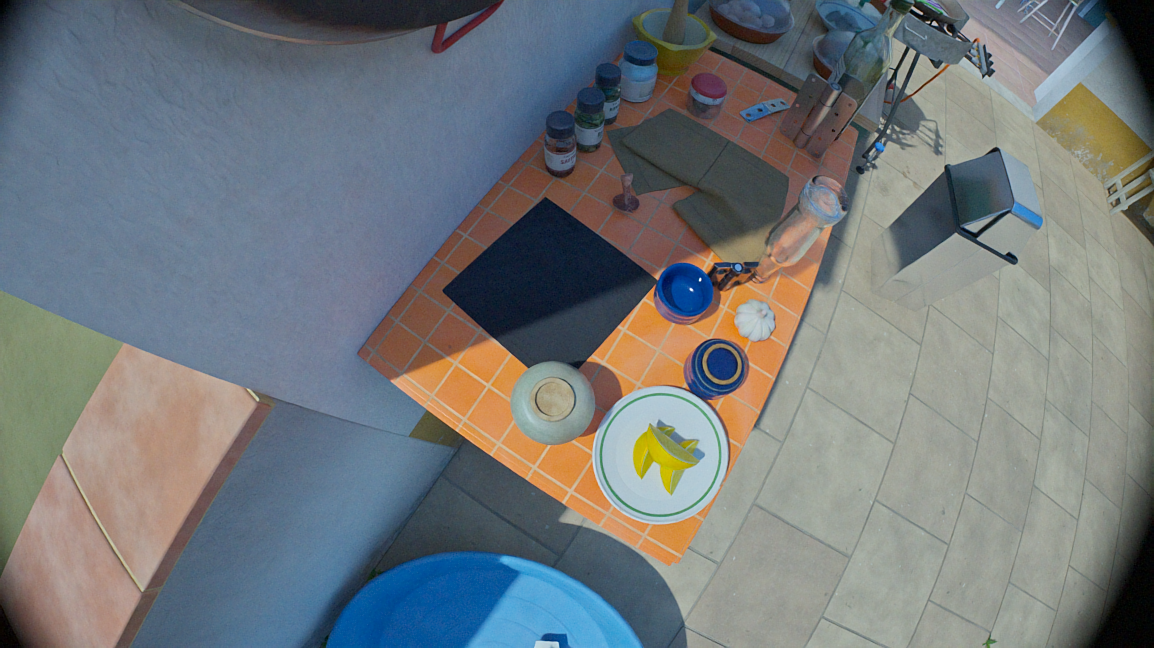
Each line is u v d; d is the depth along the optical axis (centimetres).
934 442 126.8
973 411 130.1
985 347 140.1
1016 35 255.2
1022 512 112.9
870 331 143.2
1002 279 152.0
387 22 21.5
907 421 130.3
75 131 13.8
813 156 64.7
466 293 55.5
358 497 77.3
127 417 35.3
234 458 36.2
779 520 120.6
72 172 14.6
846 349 140.8
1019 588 101.8
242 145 24.5
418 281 56.3
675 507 45.0
